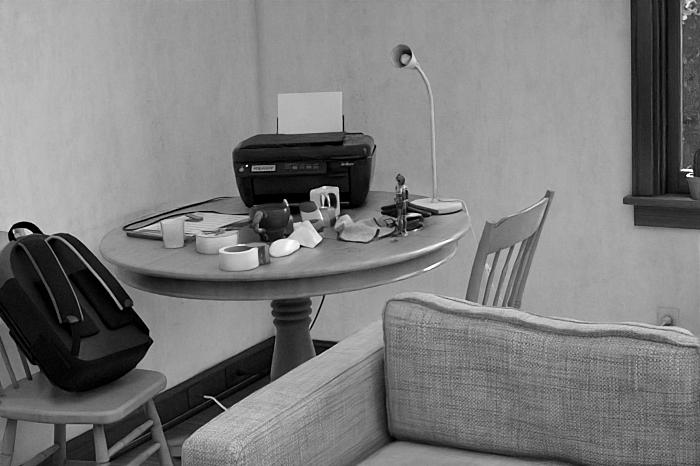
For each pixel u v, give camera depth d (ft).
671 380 10.737
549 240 16.757
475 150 16.959
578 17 16.069
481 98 16.793
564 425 11.197
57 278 13.247
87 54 15.294
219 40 17.333
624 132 16.090
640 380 10.828
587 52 16.102
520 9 16.360
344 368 11.720
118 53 15.731
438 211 15.114
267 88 18.087
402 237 14.516
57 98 14.933
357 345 12.245
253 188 15.942
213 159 17.373
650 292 16.322
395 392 11.853
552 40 16.260
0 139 14.256
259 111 18.164
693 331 16.182
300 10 17.653
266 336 18.613
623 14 15.830
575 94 16.262
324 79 17.691
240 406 11.009
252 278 13.410
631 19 15.716
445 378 11.608
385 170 17.555
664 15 15.727
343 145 15.820
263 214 14.446
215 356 17.656
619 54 15.939
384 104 17.384
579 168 16.415
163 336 16.730
